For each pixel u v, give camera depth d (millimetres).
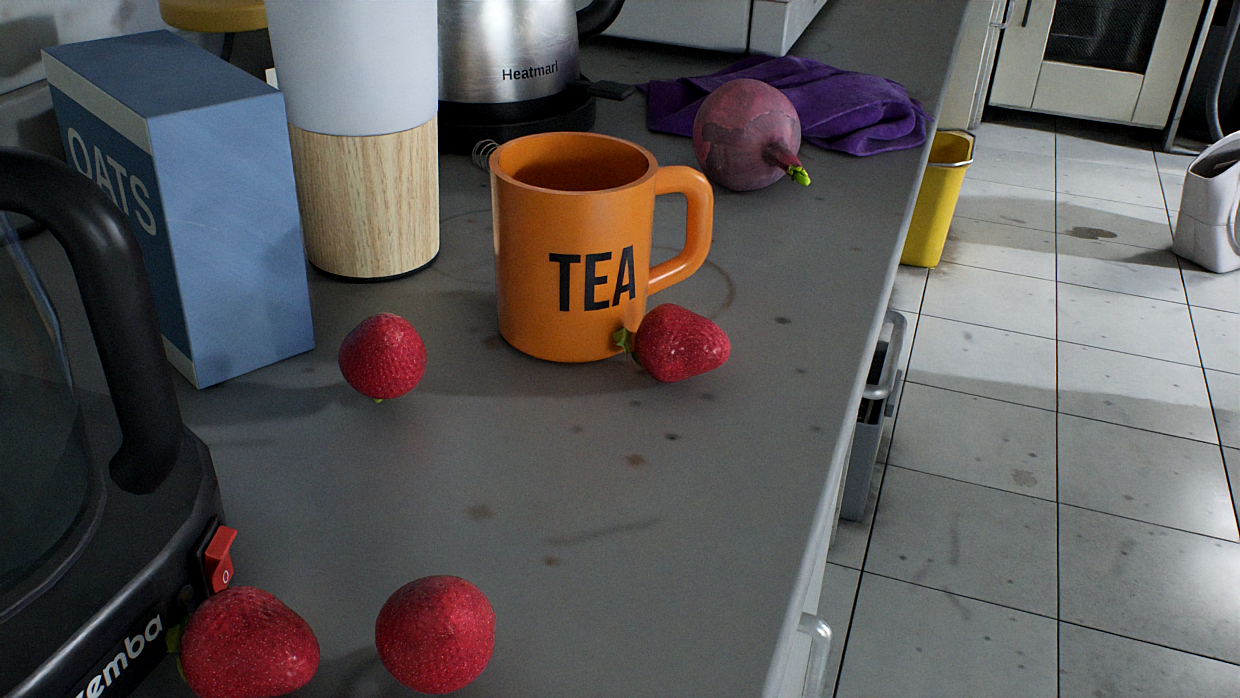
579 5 984
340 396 500
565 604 394
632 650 377
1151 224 2965
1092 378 2264
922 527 1829
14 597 323
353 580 399
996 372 2266
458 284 598
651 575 409
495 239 520
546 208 486
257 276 495
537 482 453
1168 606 1694
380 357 461
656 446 479
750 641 383
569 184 559
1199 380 2277
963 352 2330
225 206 470
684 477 461
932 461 1989
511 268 514
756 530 434
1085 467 1996
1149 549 1808
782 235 672
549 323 518
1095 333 2429
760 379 530
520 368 528
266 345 513
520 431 484
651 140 803
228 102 453
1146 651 1610
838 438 491
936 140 2732
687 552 421
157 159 441
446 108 754
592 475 459
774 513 443
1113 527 1852
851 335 570
